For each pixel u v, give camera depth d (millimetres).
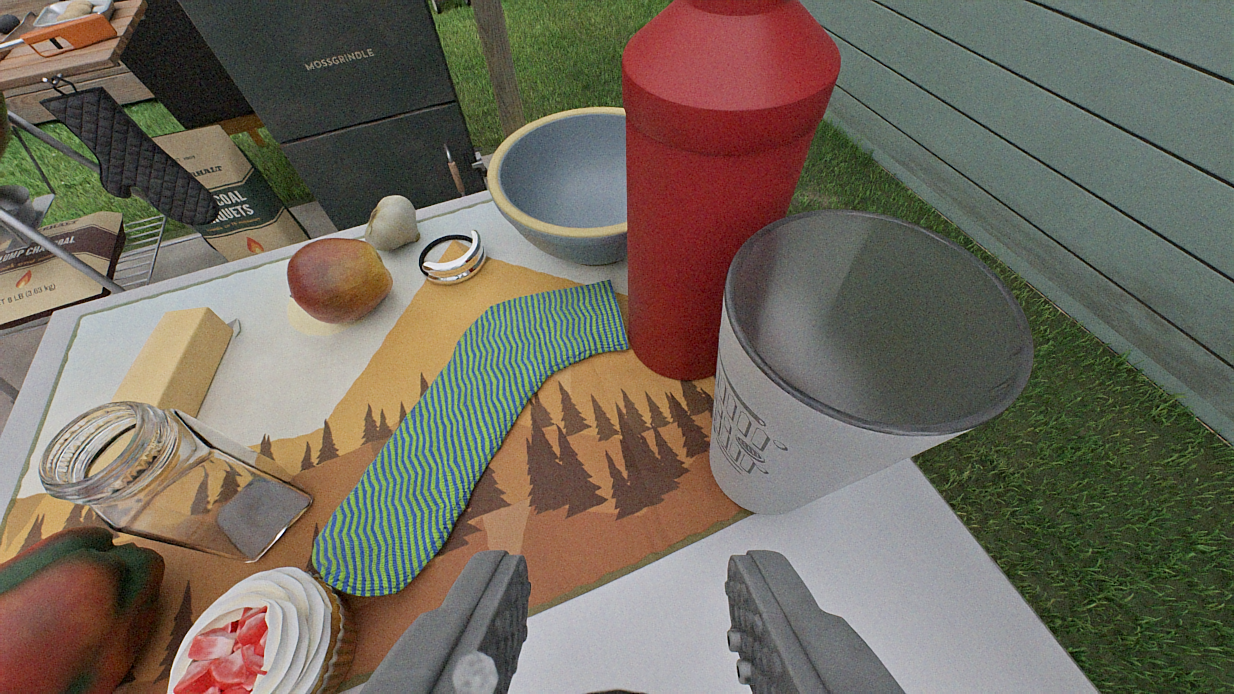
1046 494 1079
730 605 87
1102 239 1227
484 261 371
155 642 234
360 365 324
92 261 1322
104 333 357
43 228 1385
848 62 1794
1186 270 1096
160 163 1094
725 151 161
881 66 1668
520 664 220
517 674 218
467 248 386
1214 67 959
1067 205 1276
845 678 55
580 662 219
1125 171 1141
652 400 295
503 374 303
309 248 308
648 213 203
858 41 1723
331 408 305
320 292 302
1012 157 1365
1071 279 1324
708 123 154
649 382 302
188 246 1788
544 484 268
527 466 275
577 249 304
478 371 305
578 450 279
